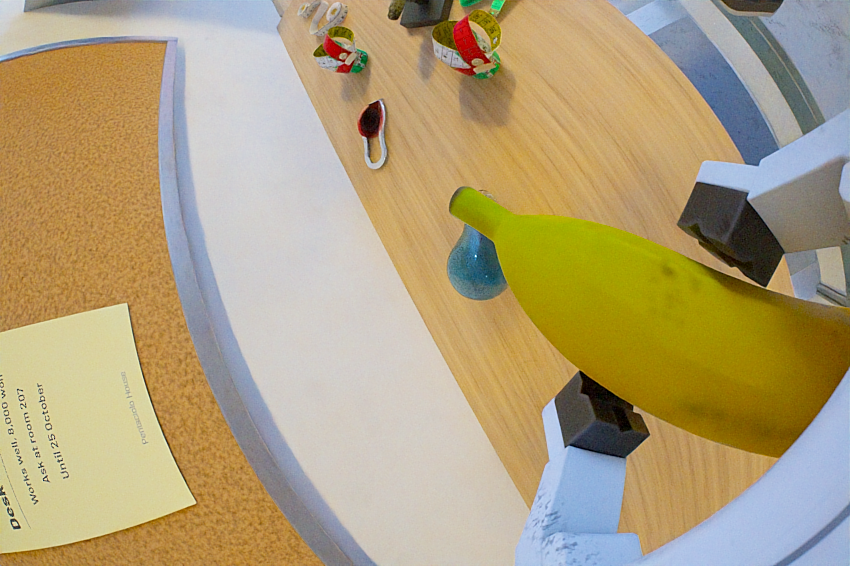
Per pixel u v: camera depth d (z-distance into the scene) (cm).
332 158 38.9
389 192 35.2
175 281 17.6
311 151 36.6
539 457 29.9
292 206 30.8
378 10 29.7
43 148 9.5
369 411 26.1
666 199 18.2
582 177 22.2
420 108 30.0
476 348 32.4
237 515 13.3
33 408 5.7
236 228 24.9
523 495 32.3
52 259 10.1
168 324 16.3
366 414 25.7
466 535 24.8
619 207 20.8
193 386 15.9
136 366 13.3
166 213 18.6
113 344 12.5
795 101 8.0
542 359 27.8
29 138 7.8
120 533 6.6
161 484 10.8
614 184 20.6
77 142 12.8
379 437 25.3
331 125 39.3
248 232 25.7
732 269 15.5
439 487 26.4
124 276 14.8
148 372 13.9
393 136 33.0
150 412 12.7
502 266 6.9
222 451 15.1
